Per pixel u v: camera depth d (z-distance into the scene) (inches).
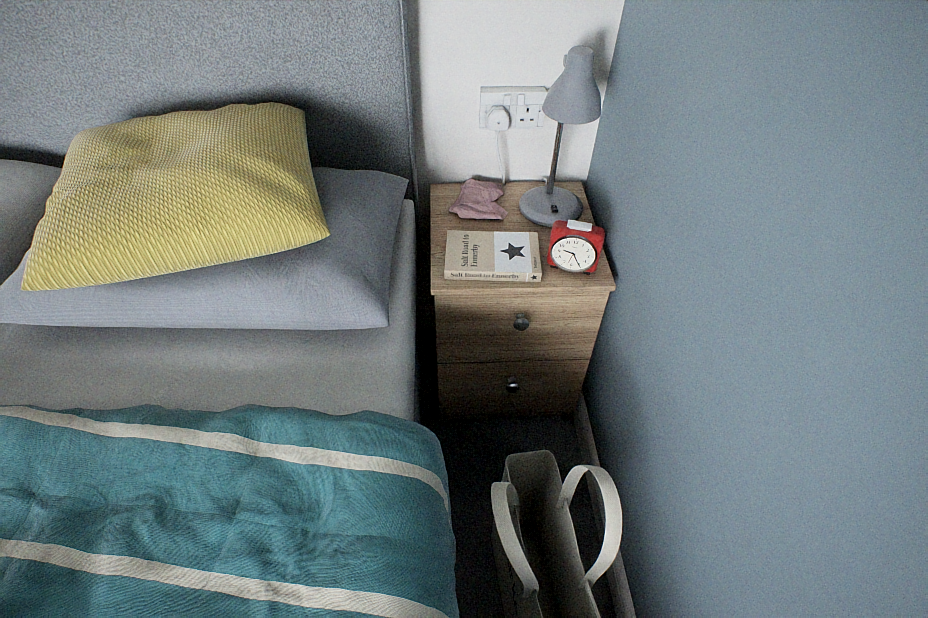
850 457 20.38
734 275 27.86
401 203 45.39
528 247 45.67
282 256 36.03
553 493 43.62
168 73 42.24
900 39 17.93
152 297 35.40
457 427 59.62
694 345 32.40
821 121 21.48
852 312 20.07
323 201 39.73
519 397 55.31
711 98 29.87
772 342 24.84
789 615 24.32
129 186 32.92
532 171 54.06
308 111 44.72
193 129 37.39
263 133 36.66
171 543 26.60
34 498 28.15
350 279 35.76
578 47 39.31
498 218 49.38
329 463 29.46
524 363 51.22
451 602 27.25
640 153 40.34
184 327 37.52
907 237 17.72
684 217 33.34
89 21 39.33
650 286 38.93
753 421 26.51
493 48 45.35
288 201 32.80
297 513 27.74
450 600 27.20
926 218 17.05
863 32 19.41
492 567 49.81
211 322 36.69
